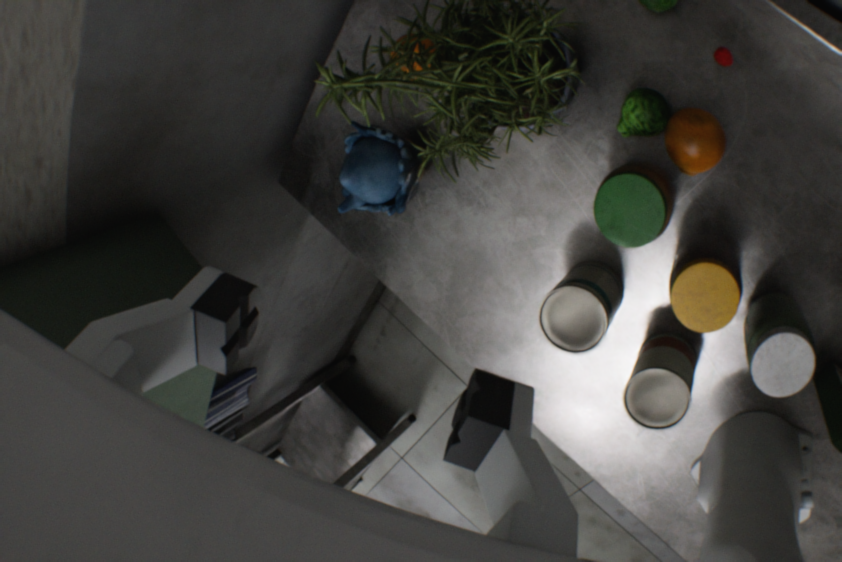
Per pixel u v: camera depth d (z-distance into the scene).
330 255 1.324
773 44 0.399
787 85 0.406
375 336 2.053
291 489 0.068
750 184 0.468
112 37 0.420
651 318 0.586
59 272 0.528
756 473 0.450
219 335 0.104
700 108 0.473
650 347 0.558
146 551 0.052
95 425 0.063
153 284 0.603
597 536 1.777
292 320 1.431
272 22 0.599
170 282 0.621
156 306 0.098
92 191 0.548
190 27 0.499
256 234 0.966
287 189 0.852
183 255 0.665
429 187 0.699
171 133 0.603
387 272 0.790
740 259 0.500
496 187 0.644
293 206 1.005
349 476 1.730
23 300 0.472
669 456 0.625
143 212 0.662
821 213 0.427
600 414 0.667
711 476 0.522
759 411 0.533
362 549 0.063
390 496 2.378
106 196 0.576
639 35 0.480
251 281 1.081
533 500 0.089
